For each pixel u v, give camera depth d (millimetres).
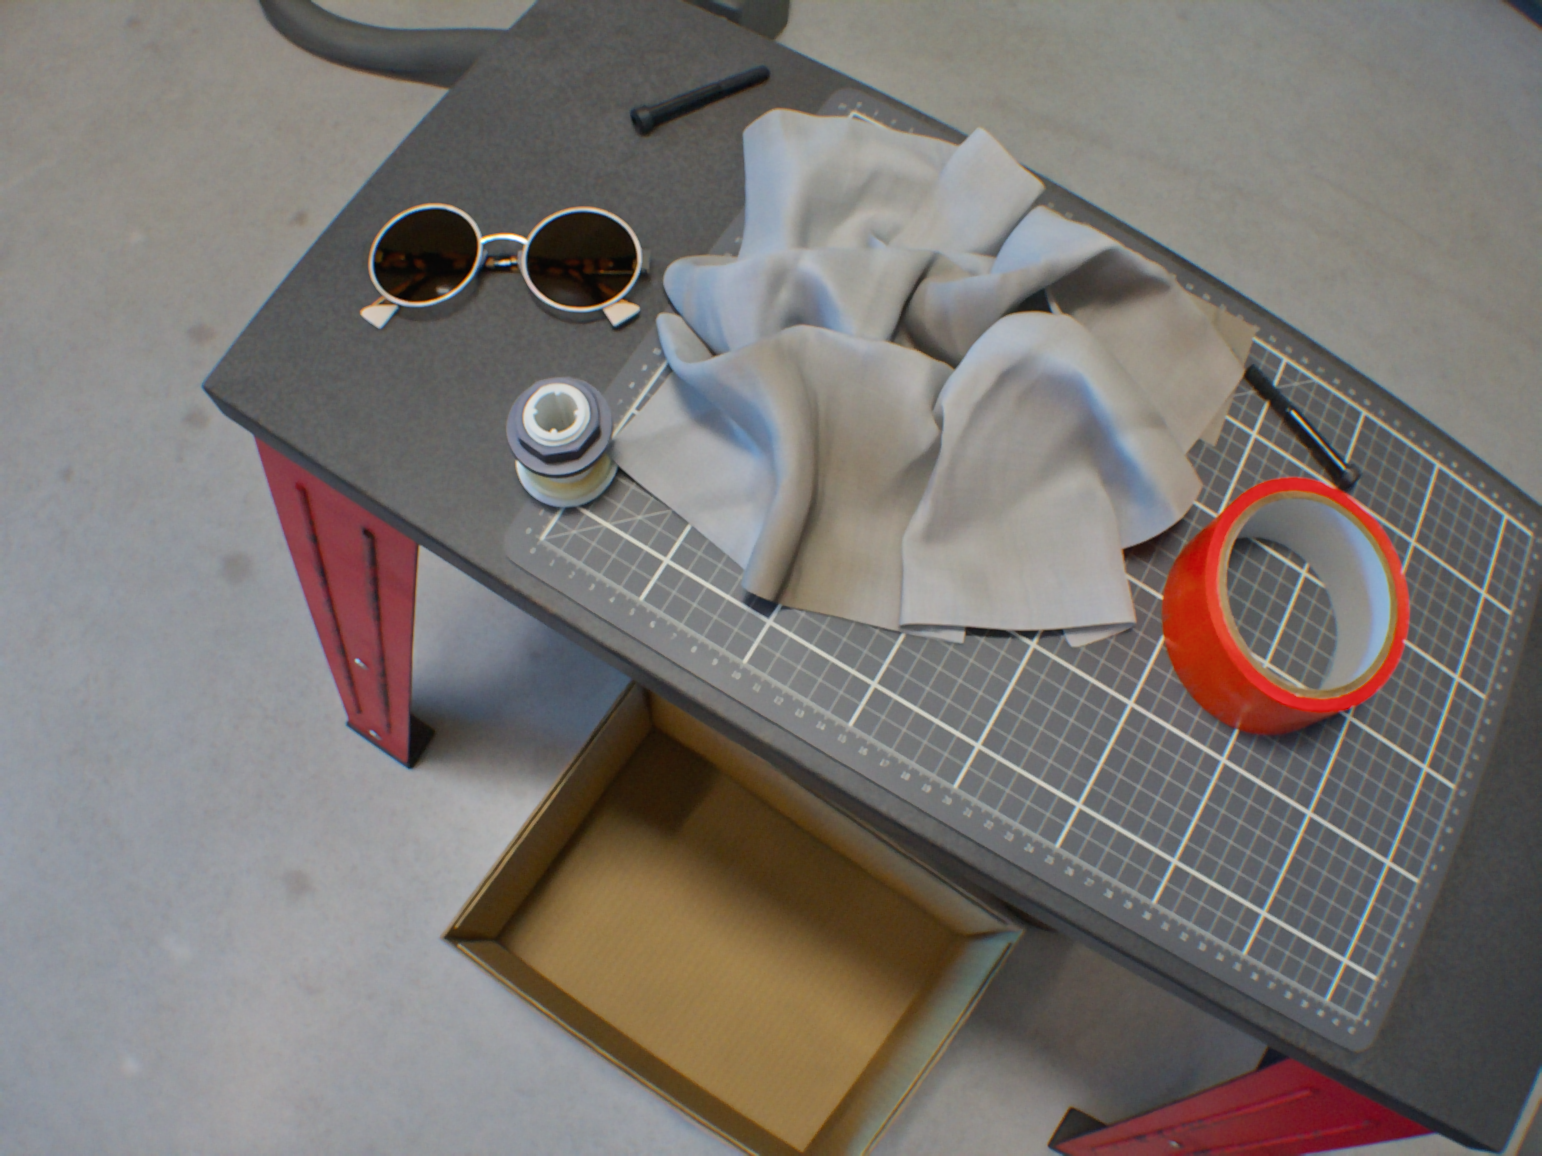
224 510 1136
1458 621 521
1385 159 1348
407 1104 983
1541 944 478
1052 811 488
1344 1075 463
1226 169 1318
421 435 526
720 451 525
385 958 1022
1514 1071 459
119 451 1150
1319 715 459
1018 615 501
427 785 1070
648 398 532
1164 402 539
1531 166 1376
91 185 1248
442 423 528
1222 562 468
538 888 1045
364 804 1062
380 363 536
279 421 525
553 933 1034
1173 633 500
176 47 1314
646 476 517
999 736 496
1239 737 500
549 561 509
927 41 1347
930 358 502
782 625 506
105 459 1146
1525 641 524
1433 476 543
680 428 527
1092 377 488
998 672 504
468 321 543
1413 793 496
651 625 503
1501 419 1244
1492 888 486
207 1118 963
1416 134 1368
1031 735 497
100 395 1167
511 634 1115
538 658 1110
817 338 490
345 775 1068
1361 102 1376
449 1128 979
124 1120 953
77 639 1089
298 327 540
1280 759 498
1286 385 552
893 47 1341
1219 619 461
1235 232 1291
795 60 597
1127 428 487
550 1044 1008
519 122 578
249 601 1111
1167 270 567
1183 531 527
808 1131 992
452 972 1022
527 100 583
